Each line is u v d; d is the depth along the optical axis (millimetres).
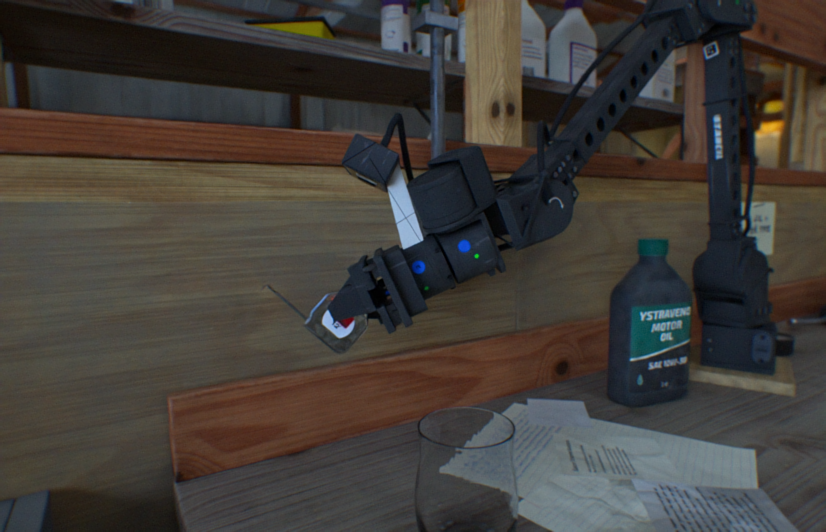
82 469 468
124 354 479
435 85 608
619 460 527
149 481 499
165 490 507
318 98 5823
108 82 4724
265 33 619
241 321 535
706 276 766
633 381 664
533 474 504
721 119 717
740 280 722
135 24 547
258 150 522
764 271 749
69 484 463
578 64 1037
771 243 1145
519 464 524
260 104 5483
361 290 456
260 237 538
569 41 1024
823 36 1143
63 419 457
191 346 510
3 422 434
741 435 585
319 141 556
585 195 804
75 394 460
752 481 482
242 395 520
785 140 4082
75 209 449
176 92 5039
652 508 441
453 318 684
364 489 481
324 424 572
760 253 738
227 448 516
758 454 539
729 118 712
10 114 413
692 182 963
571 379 789
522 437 587
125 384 481
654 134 4178
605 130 572
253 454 531
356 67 726
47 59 665
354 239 597
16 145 417
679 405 677
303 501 461
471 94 771
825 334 1049
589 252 820
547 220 497
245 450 526
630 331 659
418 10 888
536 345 741
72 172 445
